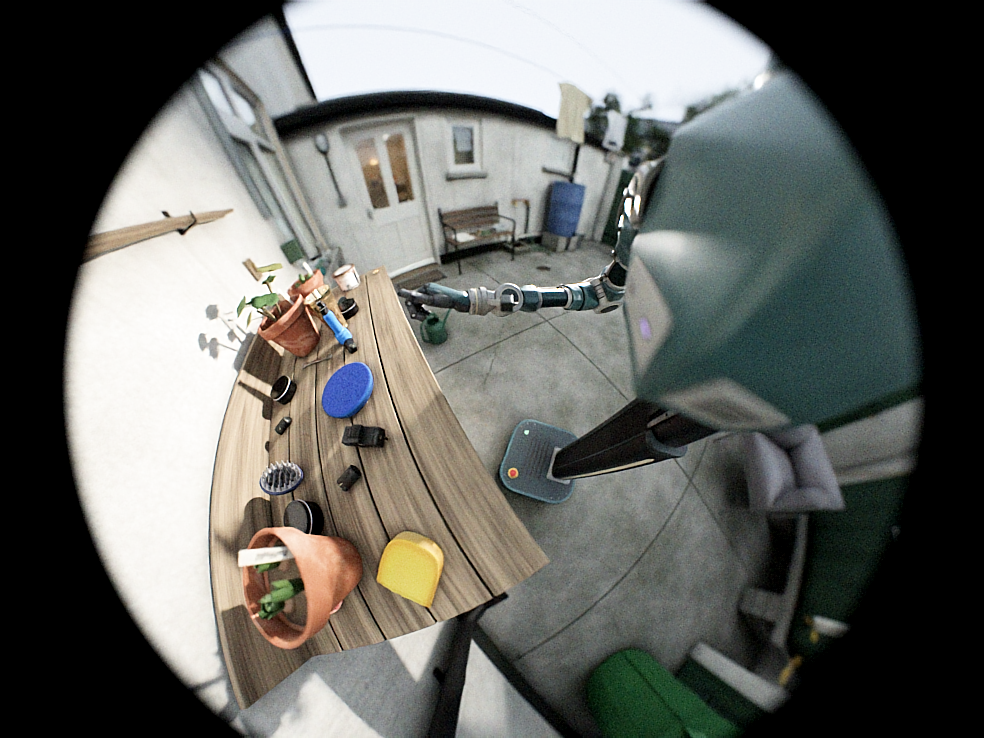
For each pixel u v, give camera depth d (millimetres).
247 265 298
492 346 1569
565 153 1715
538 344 1585
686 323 69
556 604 609
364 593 163
